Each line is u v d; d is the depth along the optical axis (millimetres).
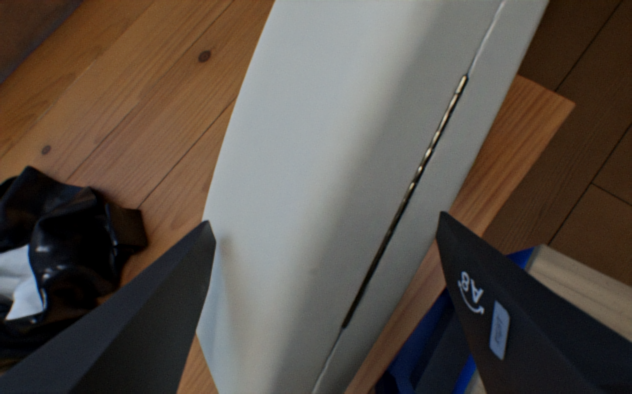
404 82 72
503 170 326
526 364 67
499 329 74
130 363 70
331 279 88
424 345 822
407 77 72
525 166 323
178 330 87
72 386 57
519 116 338
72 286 318
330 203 77
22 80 458
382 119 73
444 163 93
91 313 72
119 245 326
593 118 1057
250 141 102
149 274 82
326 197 77
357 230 85
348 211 80
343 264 88
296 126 84
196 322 96
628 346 58
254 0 433
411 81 73
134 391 72
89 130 417
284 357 91
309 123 80
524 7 83
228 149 114
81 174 401
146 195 379
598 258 949
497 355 77
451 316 744
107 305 73
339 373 112
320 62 81
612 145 1026
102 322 69
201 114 398
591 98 1075
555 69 1120
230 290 102
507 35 84
